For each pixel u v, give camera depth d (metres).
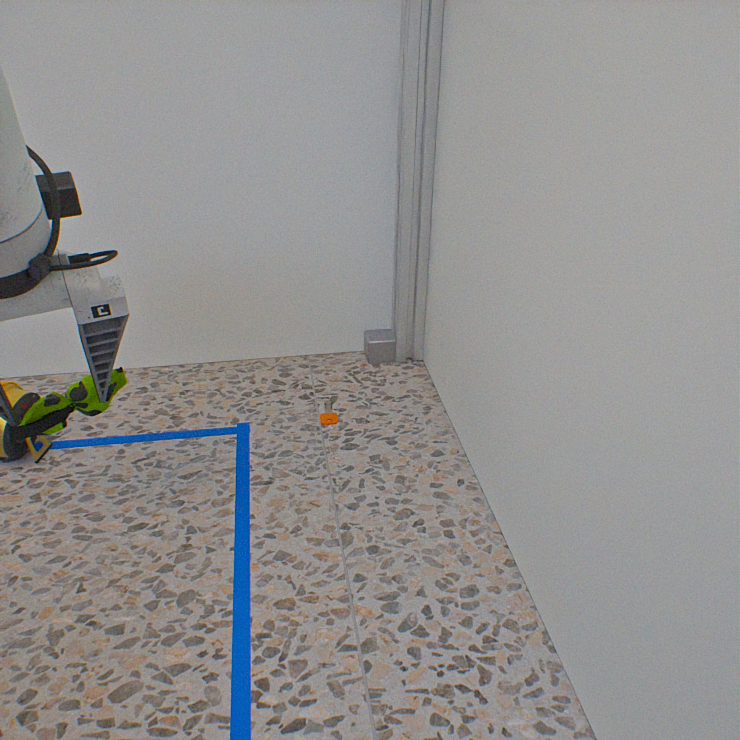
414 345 0.939
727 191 0.309
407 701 0.516
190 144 0.787
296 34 0.745
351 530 0.670
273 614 0.583
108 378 0.598
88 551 0.643
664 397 0.372
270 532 0.666
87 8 0.699
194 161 0.798
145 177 0.798
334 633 0.567
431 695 0.520
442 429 0.815
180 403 0.857
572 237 0.466
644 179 0.374
